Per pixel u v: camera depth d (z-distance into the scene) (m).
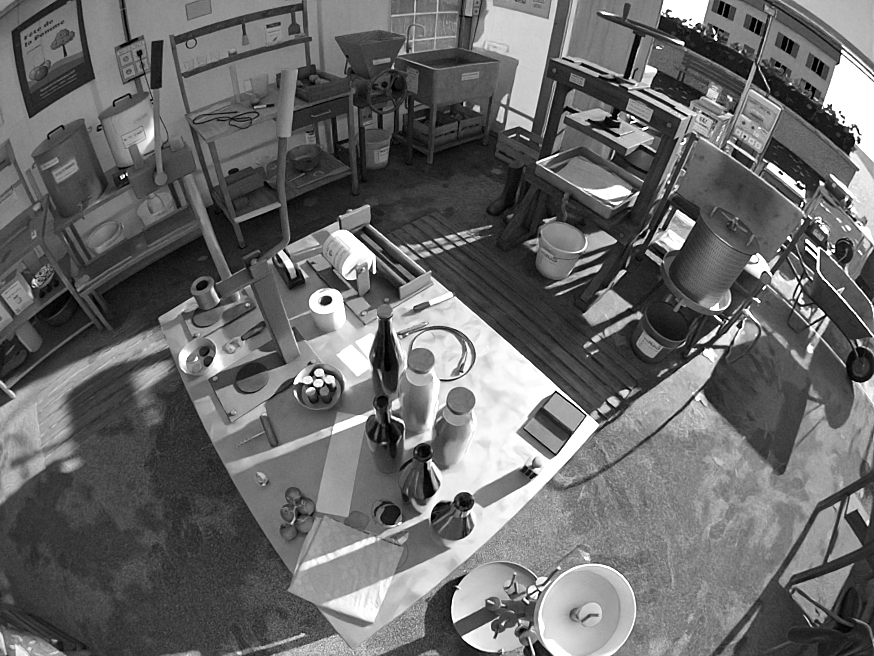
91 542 1.260
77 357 1.864
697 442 1.796
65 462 1.468
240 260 2.408
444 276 2.406
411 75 2.724
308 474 0.851
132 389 1.789
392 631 1.260
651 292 2.150
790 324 2.375
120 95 1.699
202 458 1.621
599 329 2.225
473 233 2.669
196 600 1.227
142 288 2.227
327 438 0.909
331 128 3.096
